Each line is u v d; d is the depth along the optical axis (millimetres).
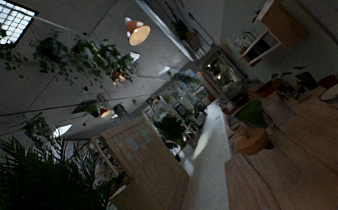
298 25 731
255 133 411
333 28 619
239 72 2661
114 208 6498
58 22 4711
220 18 1657
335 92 512
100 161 7498
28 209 1508
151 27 8169
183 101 20315
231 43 1934
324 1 570
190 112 9349
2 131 7041
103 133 2565
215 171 3062
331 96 514
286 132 591
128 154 2683
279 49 1059
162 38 9977
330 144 406
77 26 5247
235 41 1741
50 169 1594
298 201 338
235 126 1260
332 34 643
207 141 5324
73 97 8665
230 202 480
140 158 2852
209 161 3704
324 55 745
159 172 3003
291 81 1268
